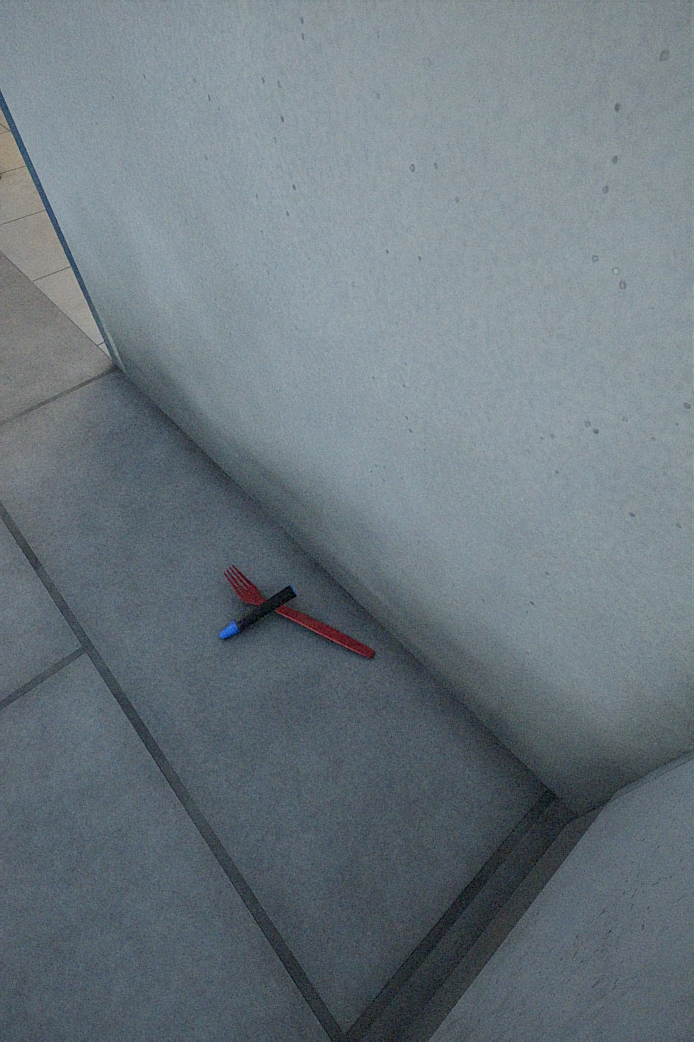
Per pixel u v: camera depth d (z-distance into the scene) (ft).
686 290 0.638
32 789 1.776
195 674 1.998
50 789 1.774
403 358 1.106
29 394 2.976
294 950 1.512
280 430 1.803
